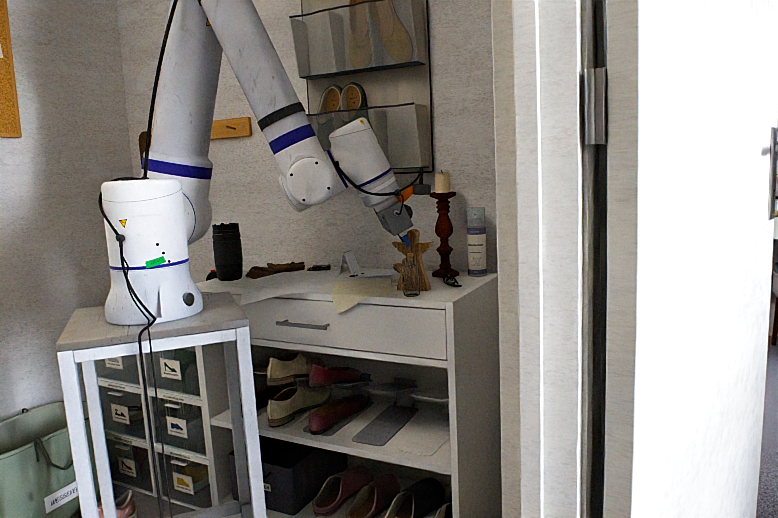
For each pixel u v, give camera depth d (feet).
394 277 5.412
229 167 6.728
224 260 5.606
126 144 7.369
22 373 6.265
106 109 7.097
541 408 2.605
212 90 4.447
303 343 5.071
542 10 2.381
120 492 6.544
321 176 4.000
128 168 7.407
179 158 4.340
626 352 2.440
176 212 3.983
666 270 2.621
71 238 6.744
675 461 2.937
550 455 2.656
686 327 2.908
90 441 5.994
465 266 5.600
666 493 2.866
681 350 2.872
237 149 6.635
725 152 3.257
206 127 4.473
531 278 2.533
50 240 6.518
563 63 2.376
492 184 5.359
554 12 2.361
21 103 6.176
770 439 6.995
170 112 4.318
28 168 6.270
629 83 2.279
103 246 7.121
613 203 2.390
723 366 3.543
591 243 2.587
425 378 5.915
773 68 4.133
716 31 3.000
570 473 2.626
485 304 5.035
